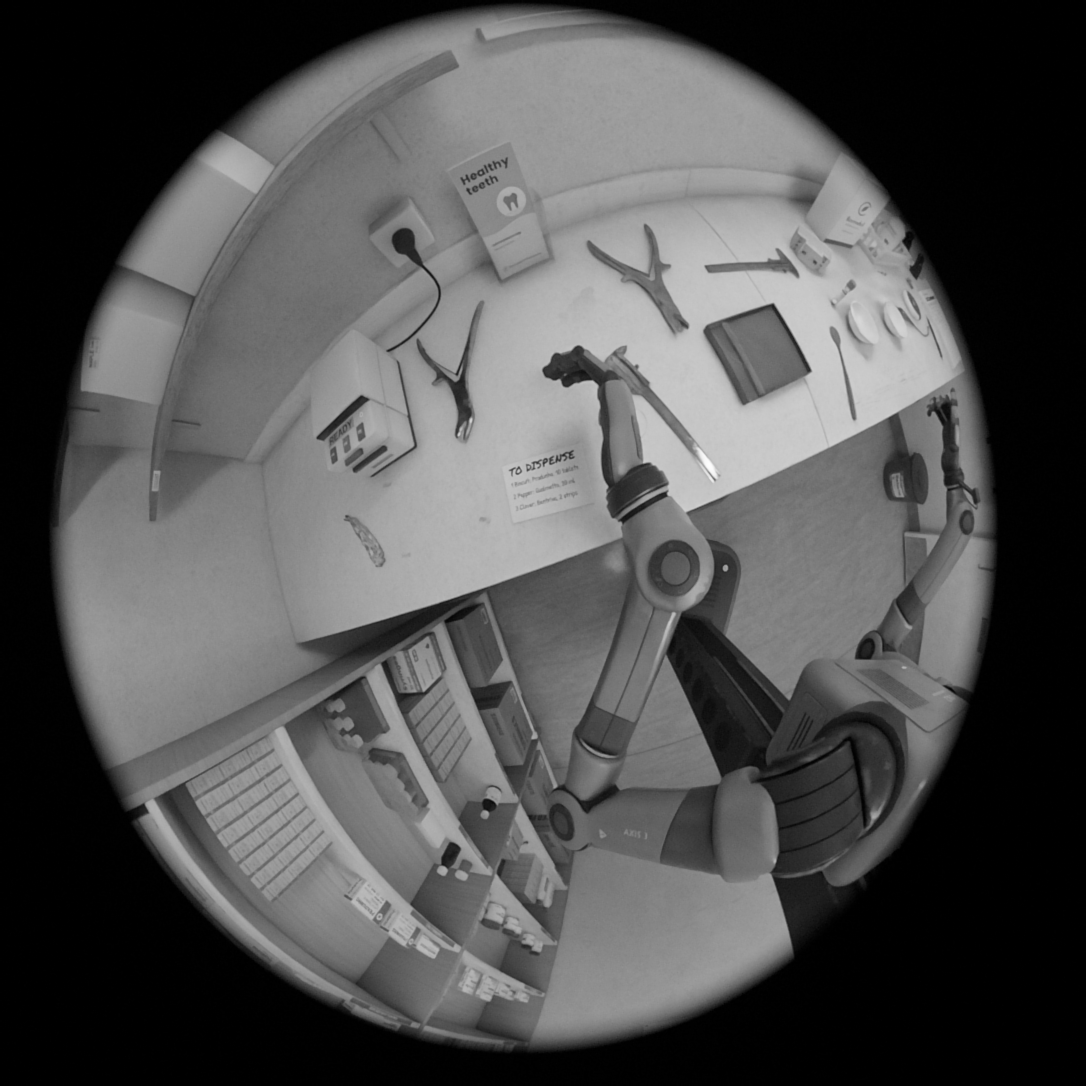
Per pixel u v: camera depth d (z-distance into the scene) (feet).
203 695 0.995
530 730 4.194
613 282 1.170
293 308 1.037
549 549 1.331
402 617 3.626
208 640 1.202
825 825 0.175
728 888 1.598
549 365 0.907
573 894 2.727
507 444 1.365
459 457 1.438
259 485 2.038
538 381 1.309
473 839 2.394
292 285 0.904
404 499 1.545
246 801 0.679
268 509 2.045
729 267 0.961
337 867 1.120
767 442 1.014
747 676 1.663
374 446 1.255
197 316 0.364
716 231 0.954
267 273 0.738
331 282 1.044
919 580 0.533
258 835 0.605
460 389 1.378
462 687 2.997
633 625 0.909
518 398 1.340
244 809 0.635
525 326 1.312
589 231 1.175
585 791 0.847
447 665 3.034
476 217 0.935
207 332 0.723
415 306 1.481
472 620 3.833
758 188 0.712
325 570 1.788
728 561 2.937
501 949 1.667
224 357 0.950
